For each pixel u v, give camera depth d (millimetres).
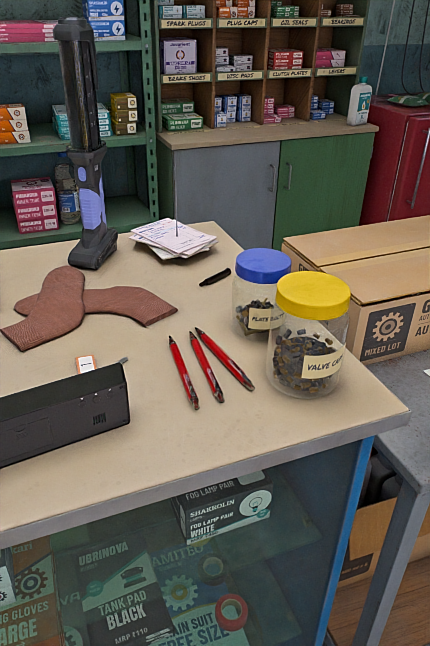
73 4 1994
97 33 1788
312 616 845
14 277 823
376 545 1052
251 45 2203
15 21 1802
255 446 528
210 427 550
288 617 920
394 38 2542
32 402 492
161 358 650
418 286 856
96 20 1770
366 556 1130
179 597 1114
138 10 2066
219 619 889
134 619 873
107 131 1974
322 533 754
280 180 2229
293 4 2257
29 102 2108
